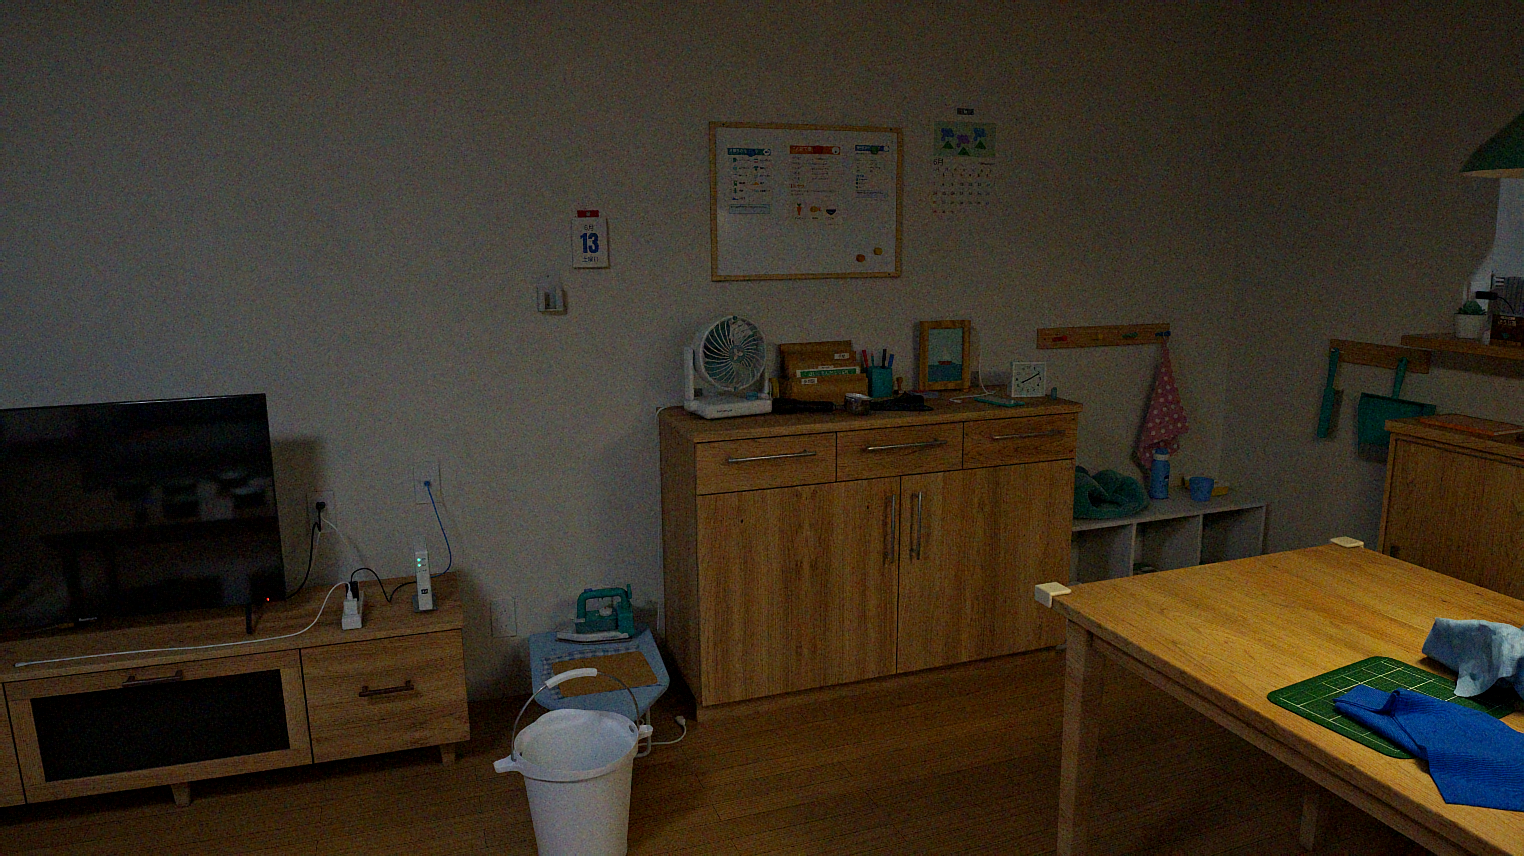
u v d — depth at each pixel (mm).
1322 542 3346
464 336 2766
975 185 3213
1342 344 3200
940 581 2950
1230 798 2397
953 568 2958
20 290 2380
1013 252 3307
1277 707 1397
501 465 2864
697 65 2848
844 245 3090
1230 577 1928
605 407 2936
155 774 2289
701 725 2806
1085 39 3258
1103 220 3405
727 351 2819
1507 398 2707
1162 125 3419
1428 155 2876
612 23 2749
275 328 2598
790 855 2209
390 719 2457
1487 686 1369
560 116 2747
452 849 2228
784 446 2703
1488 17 2662
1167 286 3546
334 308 2639
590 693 2561
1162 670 1570
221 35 2433
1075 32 3241
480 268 2748
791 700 2909
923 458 2856
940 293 3242
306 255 2592
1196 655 1577
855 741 2711
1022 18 3167
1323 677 1482
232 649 2296
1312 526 3382
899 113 3083
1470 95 2735
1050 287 3379
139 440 2291
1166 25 3355
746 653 2776
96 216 2410
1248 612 1750
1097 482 3439
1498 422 2658
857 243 3103
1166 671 1561
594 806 2088
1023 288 3344
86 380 2466
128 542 2320
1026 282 3344
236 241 2529
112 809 2354
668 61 2819
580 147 2780
